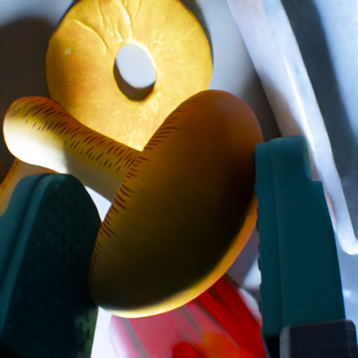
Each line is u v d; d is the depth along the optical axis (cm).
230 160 9.9
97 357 23.9
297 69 17.4
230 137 10.0
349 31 23.1
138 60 19.1
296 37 21.7
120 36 17.8
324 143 19.4
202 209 9.5
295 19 21.4
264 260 7.3
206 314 18.7
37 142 12.8
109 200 12.6
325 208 7.5
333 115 24.6
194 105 10.1
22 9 16.3
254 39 19.3
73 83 17.7
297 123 20.6
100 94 18.3
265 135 23.5
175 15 18.4
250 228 11.5
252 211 11.0
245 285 26.8
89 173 12.4
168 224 9.3
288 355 5.9
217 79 21.1
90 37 17.3
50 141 12.7
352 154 26.5
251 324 17.9
